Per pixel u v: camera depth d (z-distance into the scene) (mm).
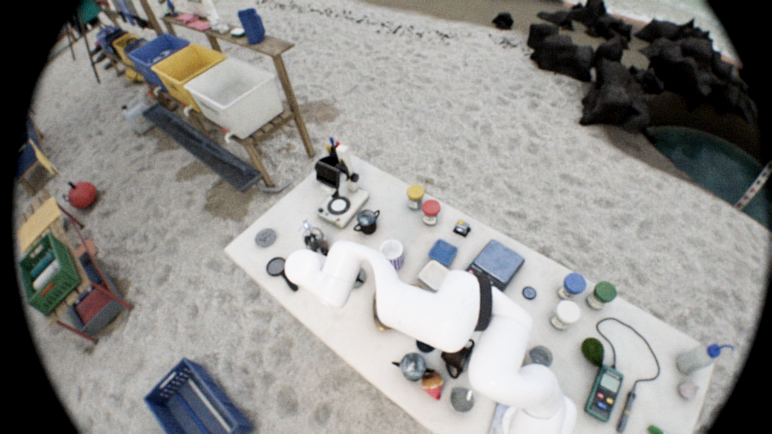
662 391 931
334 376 1740
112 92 3861
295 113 2390
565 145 2633
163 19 2706
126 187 2748
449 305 550
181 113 3348
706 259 1940
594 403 916
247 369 1786
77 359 1840
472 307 553
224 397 1648
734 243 1980
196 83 2222
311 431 1585
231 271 2168
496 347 557
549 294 1164
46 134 3518
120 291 2126
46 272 1604
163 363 1822
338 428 1588
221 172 2464
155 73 2522
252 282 2109
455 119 2916
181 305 2042
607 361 1010
